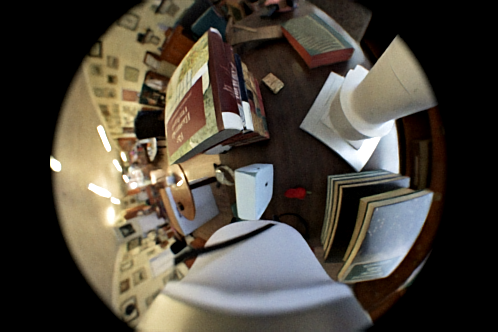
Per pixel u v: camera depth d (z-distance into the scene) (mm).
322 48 95
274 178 276
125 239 1777
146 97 1574
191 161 1854
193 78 93
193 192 1319
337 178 171
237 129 95
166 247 2220
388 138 96
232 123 81
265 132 234
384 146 107
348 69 108
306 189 235
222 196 1523
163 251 2009
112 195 2478
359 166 147
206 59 77
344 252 114
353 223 108
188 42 1077
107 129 2096
